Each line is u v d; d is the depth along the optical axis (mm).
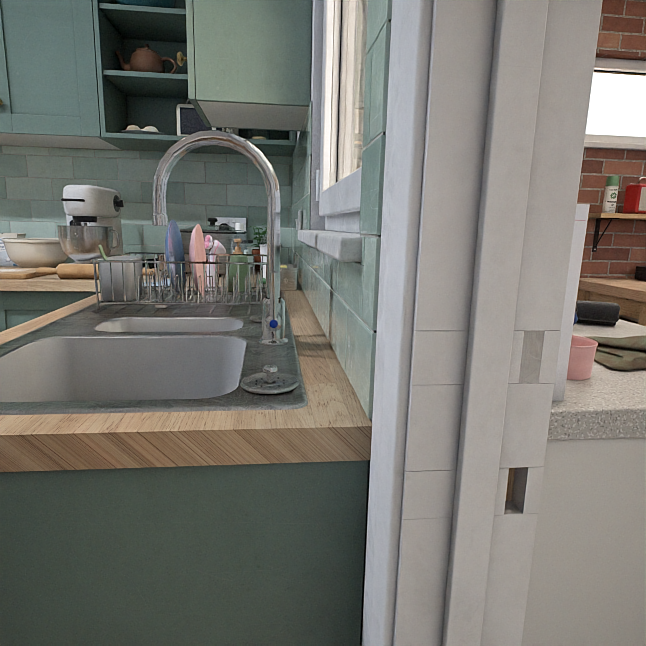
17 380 763
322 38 1213
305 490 525
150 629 538
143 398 889
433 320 364
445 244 353
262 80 1269
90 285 1682
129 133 1915
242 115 1432
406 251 358
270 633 556
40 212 2185
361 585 557
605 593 631
